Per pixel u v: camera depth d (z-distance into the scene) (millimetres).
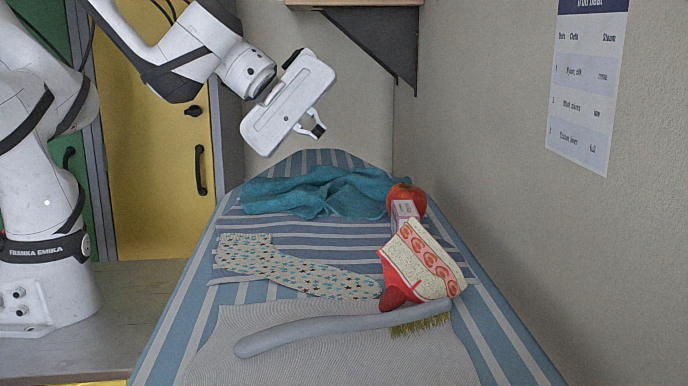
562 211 569
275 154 1702
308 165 1292
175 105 1228
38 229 842
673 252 396
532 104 639
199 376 511
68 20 1166
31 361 787
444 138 1057
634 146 441
